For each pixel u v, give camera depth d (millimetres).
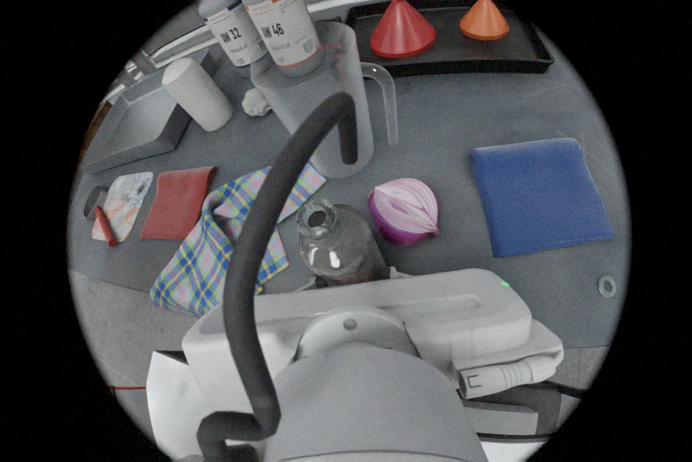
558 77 311
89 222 494
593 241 227
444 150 314
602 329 197
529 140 288
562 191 252
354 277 184
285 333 118
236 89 500
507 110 312
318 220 150
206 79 395
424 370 74
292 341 118
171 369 414
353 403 57
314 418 54
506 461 250
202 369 113
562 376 812
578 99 290
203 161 436
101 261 425
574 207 242
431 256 270
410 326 118
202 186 397
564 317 214
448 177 299
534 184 263
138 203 447
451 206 285
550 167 262
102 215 458
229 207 343
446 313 125
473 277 158
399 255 279
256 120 437
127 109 667
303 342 118
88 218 479
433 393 65
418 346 109
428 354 109
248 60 463
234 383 114
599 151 258
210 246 326
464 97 338
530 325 111
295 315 145
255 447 54
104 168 546
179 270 347
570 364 818
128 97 656
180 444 357
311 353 119
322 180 340
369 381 63
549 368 93
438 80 362
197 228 358
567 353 837
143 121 583
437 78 364
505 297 128
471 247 262
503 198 266
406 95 366
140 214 435
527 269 239
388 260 281
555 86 307
